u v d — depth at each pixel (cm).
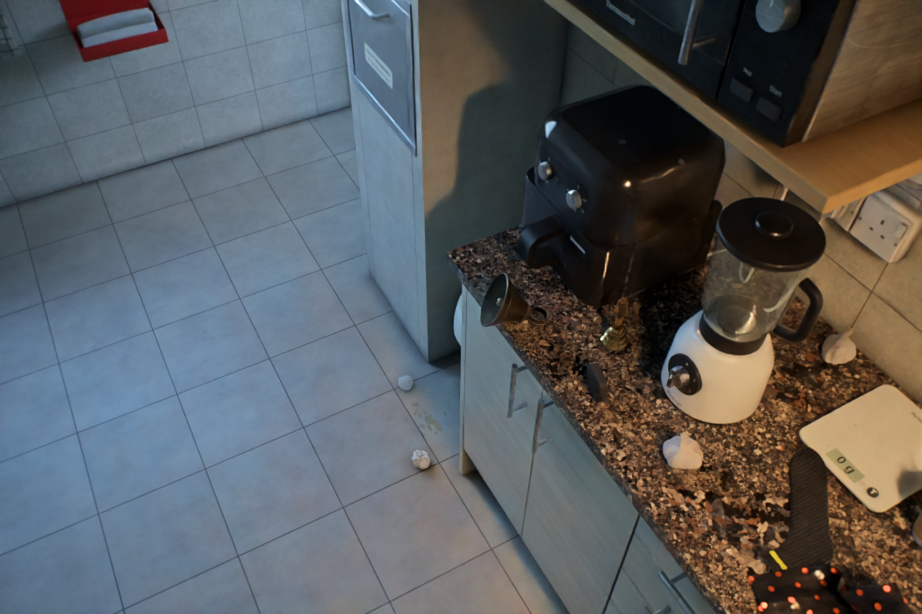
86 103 296.1
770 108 88.0
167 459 230.7
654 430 132.8
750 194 155.8
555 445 156.9
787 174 89.8
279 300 273.4
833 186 87.1
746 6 86.5
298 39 320.3
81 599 202.8
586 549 161.6
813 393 138.0
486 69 186.8
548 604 201.9
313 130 341.0
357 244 292.5
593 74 188.3
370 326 265.4
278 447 233.4
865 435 130.0
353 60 214.8
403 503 221.1
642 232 138.0
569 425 147.4
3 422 239.4
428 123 189.1
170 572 207.6
